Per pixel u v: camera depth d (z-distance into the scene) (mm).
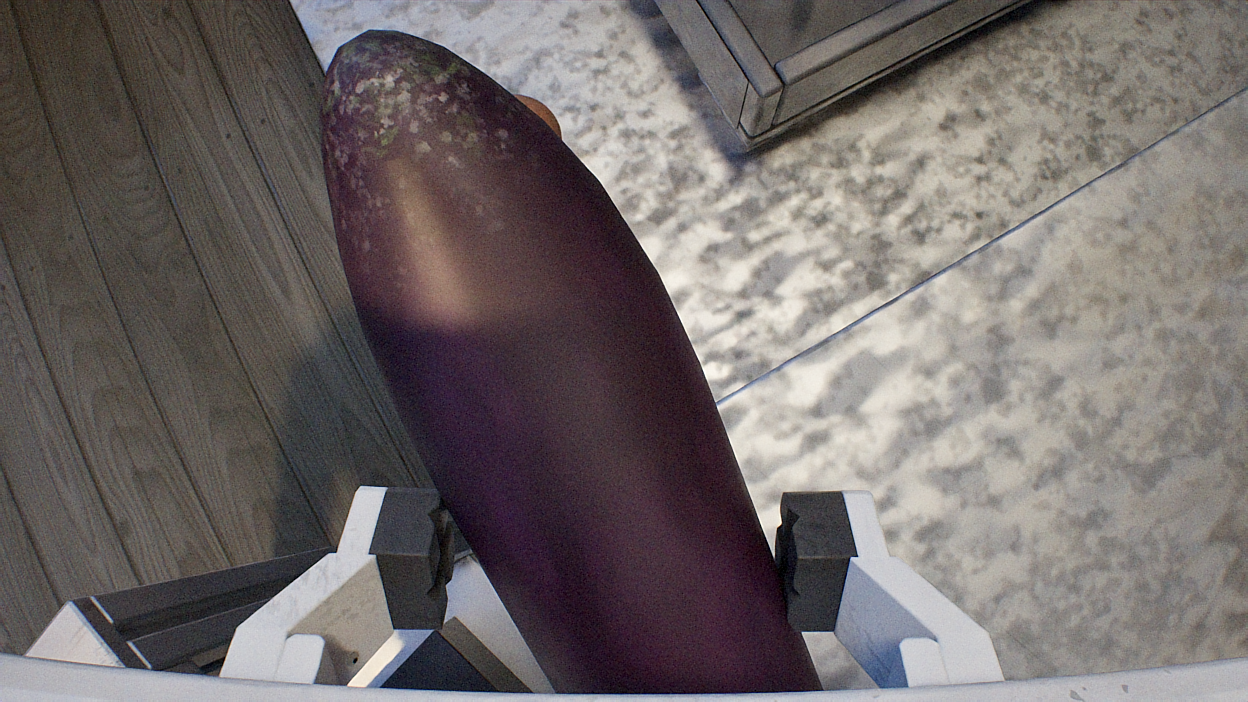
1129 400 337
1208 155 349
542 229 133
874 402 336
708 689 140
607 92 474
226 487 1218
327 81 130
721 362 458
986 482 333
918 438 334
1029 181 470
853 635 147
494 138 131
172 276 1252
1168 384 337
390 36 130
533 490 137
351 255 136
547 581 140
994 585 328
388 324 137
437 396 138
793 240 465
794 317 461
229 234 1260
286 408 1232
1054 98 476
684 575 139
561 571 139
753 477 332
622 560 138
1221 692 109
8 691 103
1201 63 480
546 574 140
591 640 140
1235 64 481
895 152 471
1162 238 344
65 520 1209
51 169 1271
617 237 142
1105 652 325
